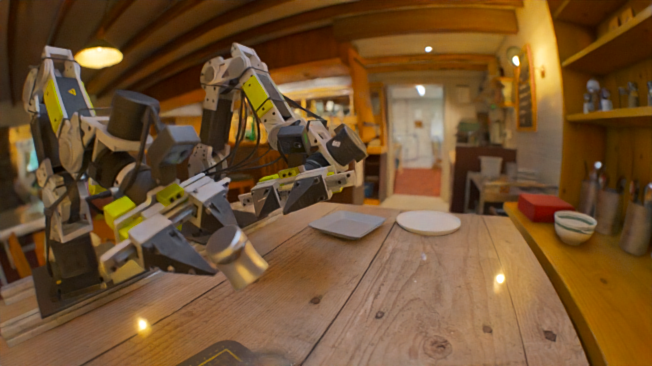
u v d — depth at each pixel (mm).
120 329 259
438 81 3804
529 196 713
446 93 3791
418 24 1812
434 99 7960
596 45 357
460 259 464
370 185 4210
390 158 4480
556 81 999
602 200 451
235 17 1758
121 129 233
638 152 370
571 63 545
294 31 2397
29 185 6539
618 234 407
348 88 4212
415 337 276
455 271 422
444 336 268
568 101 636
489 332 255
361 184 3061
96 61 1010
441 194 4457
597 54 393
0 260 1446
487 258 451
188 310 333
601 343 152
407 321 309
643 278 203
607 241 395
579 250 401
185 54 2653
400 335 284
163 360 226
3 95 1485
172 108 4344
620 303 192
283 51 2533
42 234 913
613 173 531
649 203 254
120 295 336
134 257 197
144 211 219
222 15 1800
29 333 161
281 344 279
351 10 1779
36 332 174
